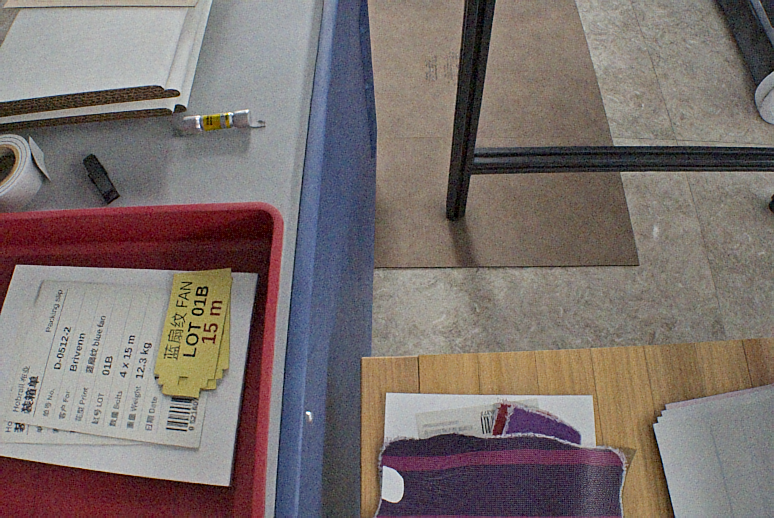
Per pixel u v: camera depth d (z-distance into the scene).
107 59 0.431
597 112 1.427
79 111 0.434
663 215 1.293
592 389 0.462
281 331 0.383
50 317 0.364
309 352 0.405
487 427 0.449
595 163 1.105
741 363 0.465
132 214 0.367
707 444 0.431
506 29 1.569
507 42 1.545
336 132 0.559
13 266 0.392
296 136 0.439
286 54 0.478
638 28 1.577
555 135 1.396
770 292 1.197
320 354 0.456
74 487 0.322
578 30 1.565
